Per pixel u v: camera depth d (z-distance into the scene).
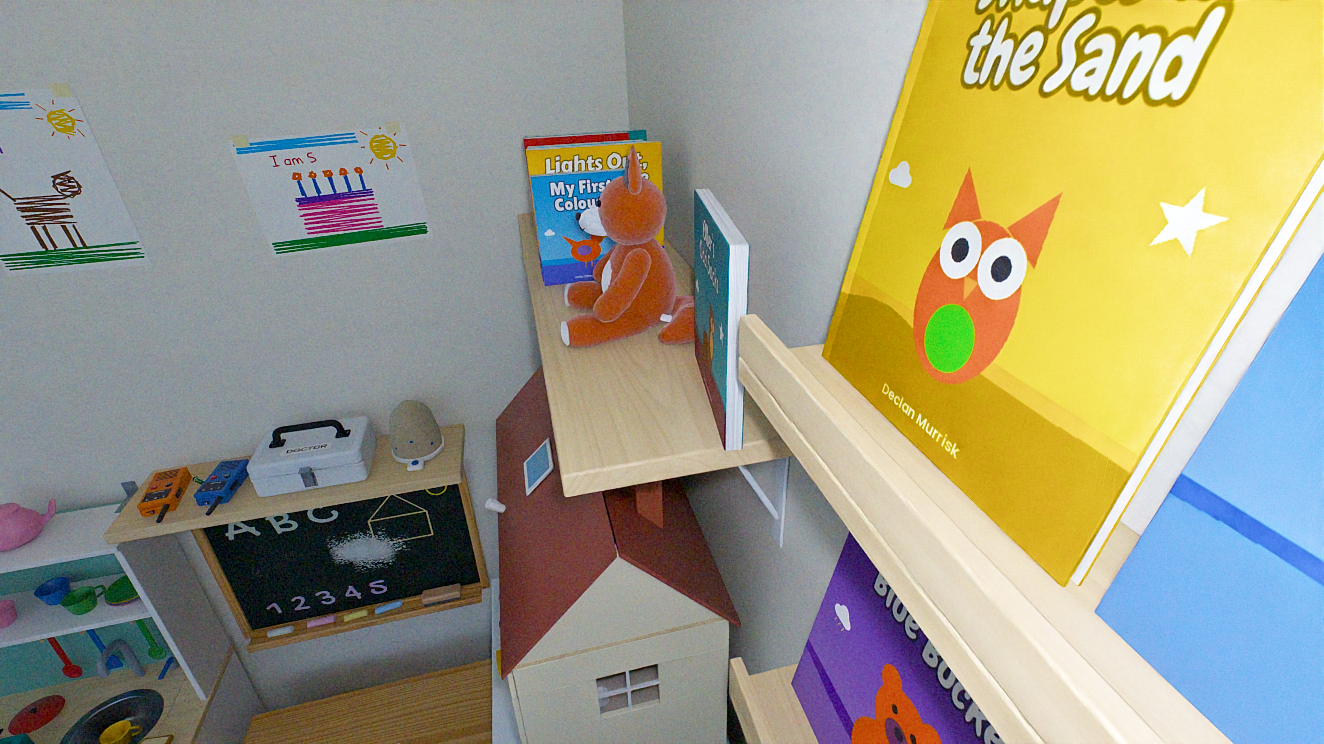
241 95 1.087
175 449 1.335
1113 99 0.242
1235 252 0.202
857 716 0.503
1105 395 0.240
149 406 1.283
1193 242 0.214
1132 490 0.237
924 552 0.250
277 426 1.366
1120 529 0.284
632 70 1.161
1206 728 0.206
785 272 0.617
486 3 1.112
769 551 0.784
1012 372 0.281
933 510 0.253
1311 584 0.184
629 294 0.684
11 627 1.288
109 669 1.479
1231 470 0.203
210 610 1.502
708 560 0.878
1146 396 0.226
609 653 0.780
